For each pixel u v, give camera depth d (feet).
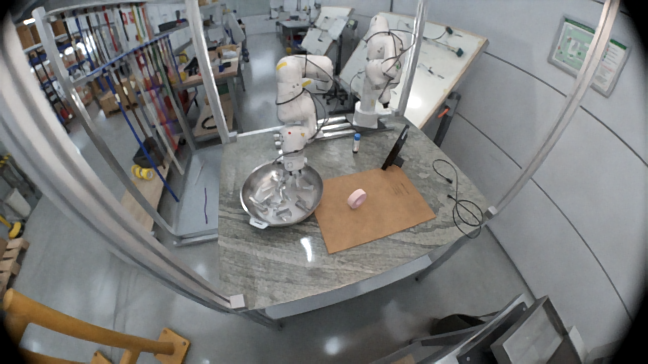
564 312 2.371
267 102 10.463
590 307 1.745
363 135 3.430
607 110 1.563
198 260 4.510
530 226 3.648
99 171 6.757
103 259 4.075
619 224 1.454
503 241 4.504
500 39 3.439
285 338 3.403
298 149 2.295
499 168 4.481
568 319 2.209
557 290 2.703
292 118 2.099
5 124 0.171
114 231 0.530
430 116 4.426
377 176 2.728
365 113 3.311
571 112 1.064
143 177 5.559
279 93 1.971
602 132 1.749
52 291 2.862
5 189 4.335
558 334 0.744
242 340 3.306
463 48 3.736
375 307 3.849
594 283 1.804
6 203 3.279
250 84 12.516
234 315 3.668
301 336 3.444
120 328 2.923
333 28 8.201
